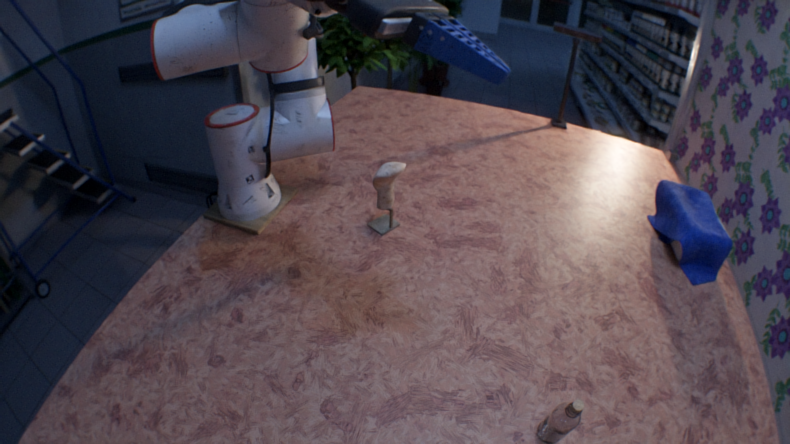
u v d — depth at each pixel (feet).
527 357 1.713
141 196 7.037
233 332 1.742
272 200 2.462
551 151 3.474
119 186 7.349
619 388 1.533
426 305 1.967
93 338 1.538
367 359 1.692
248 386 1.514
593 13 11.302
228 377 1.535
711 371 1.520
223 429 1.322
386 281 2.090
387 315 1.905
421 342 1.782
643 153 3.705
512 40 22.531
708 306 1.916
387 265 2.188
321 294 1.990
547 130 3.884
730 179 2.372
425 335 1.815
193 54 1.058
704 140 2.913
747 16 1.862
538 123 4.021
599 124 9.878
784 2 1.286
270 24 1.077
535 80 14.669
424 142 3.438
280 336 1.755
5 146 3.929
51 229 5.923
